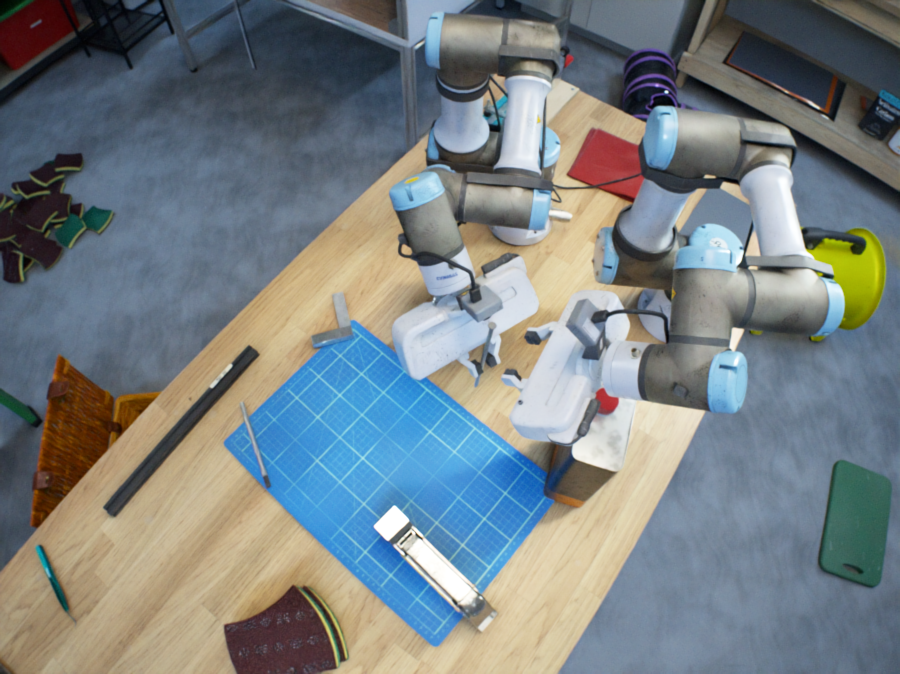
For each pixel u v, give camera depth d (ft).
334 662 2.096
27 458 5.473
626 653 4.764
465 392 2.958
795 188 7.692
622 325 2.136
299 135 7.908
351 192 7.380
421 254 2.100
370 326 3.138
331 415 2.865
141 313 6.416
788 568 5.118
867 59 7.761
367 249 3.395
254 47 8.998
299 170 7.566
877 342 6.438
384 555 2.533
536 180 2.281
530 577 2.507
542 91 2.304
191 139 7.872
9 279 6.516
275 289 3.243
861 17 5.975
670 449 2.820
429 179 2.041
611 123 4.010
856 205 7.596
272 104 8.248
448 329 2.305
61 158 7.445
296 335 3.099
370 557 2.526
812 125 7.538
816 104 7.571
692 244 2.625
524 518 2.631
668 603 4.986
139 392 5.923
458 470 2.742
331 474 2.715
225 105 8.244
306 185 7.431
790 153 1.961
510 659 2.325
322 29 9.251
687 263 1.733
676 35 8.206
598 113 4.060
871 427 5.870
